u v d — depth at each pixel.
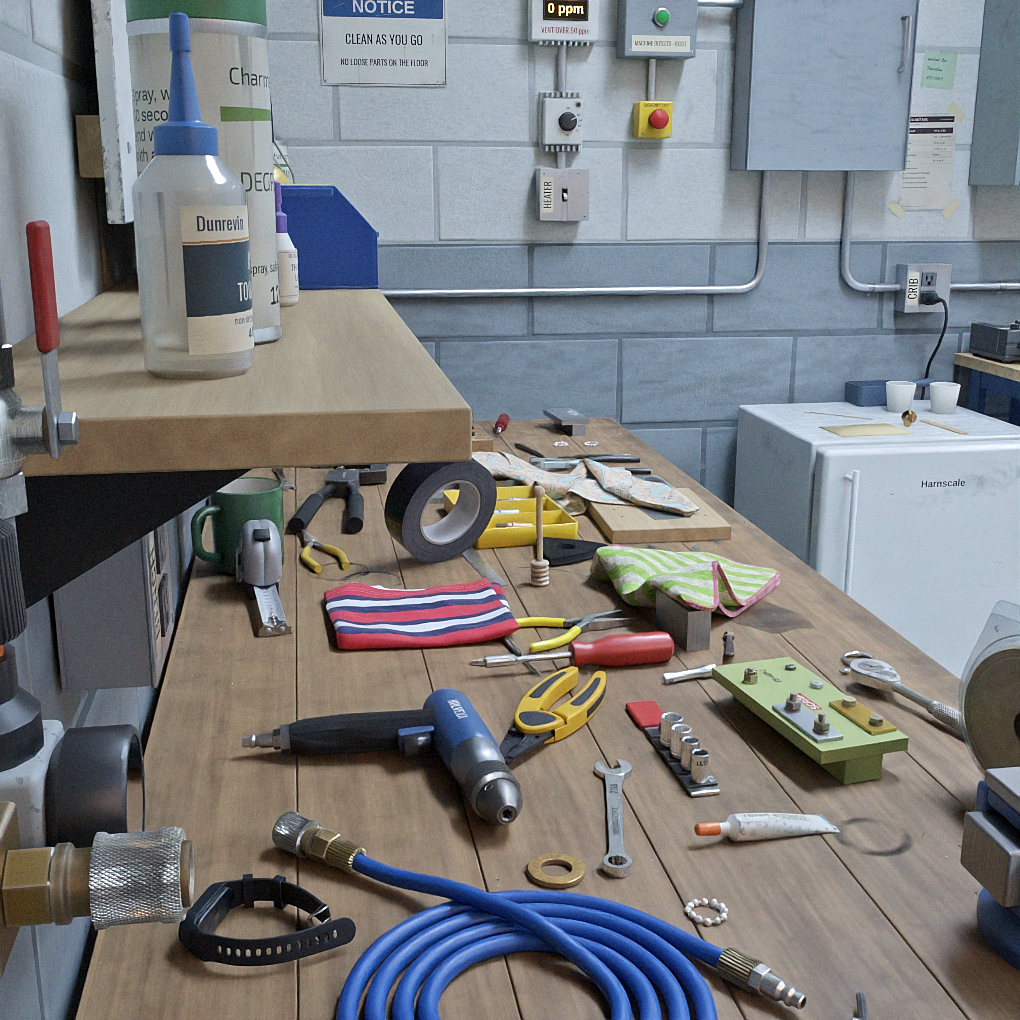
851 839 0.837
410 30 2.479
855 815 0.869
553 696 1.046
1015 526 2.402
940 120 2.705
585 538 1.540
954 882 0.786
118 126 0.819
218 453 0.434
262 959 0.692
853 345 2.804
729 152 2.648
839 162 2.590
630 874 0.794
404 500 1.373
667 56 2.509
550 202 2.557
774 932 0.733
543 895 0.752
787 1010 0.664
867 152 2.594
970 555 2.401
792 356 2.787
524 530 1.500
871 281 2.773
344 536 1.547
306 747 0.940
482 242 2.611
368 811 0.873
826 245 2.735
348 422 0.439
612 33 2.548
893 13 2.531
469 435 0.448
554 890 0.776
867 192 2.721
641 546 1.507
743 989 0.678
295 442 0.438
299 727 0.946
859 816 0.867
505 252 2.623
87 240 0.870
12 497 0.378
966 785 0.912
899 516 2.355
